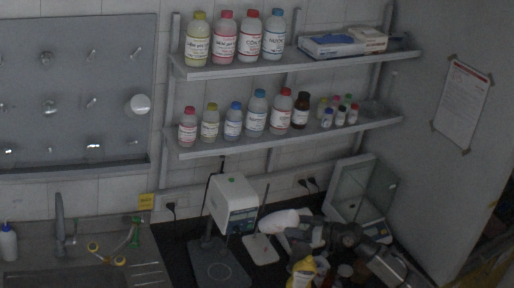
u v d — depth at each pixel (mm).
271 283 1527
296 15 1662
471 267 1362
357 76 1842
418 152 1585
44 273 1638
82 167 1693
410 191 1606
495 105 1205
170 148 1677
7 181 1696
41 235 1792
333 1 1698
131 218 1839
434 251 1405
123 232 1842
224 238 1789
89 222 1809
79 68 1585
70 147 1678
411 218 1575
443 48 1475
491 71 1233
